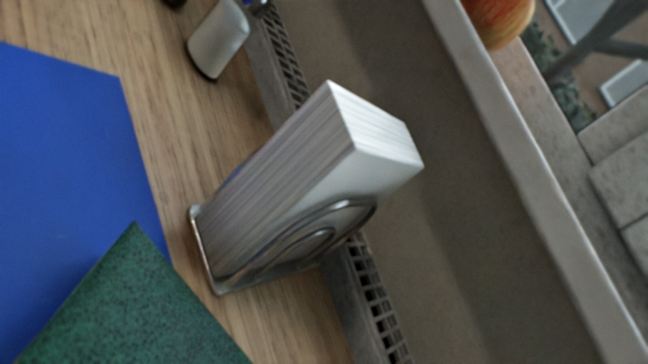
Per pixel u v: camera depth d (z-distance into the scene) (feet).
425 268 1.582
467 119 1.523
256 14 1.116
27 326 0.556
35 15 0.806
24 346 0.544
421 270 1.590
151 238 0.789
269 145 0.800
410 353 1.488
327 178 0.748
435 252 1.564
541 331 1.357
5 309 0.544
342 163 0.726
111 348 0.530
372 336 1.344
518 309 1.398
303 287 1.169
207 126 1.121
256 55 1.682
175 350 0.603
